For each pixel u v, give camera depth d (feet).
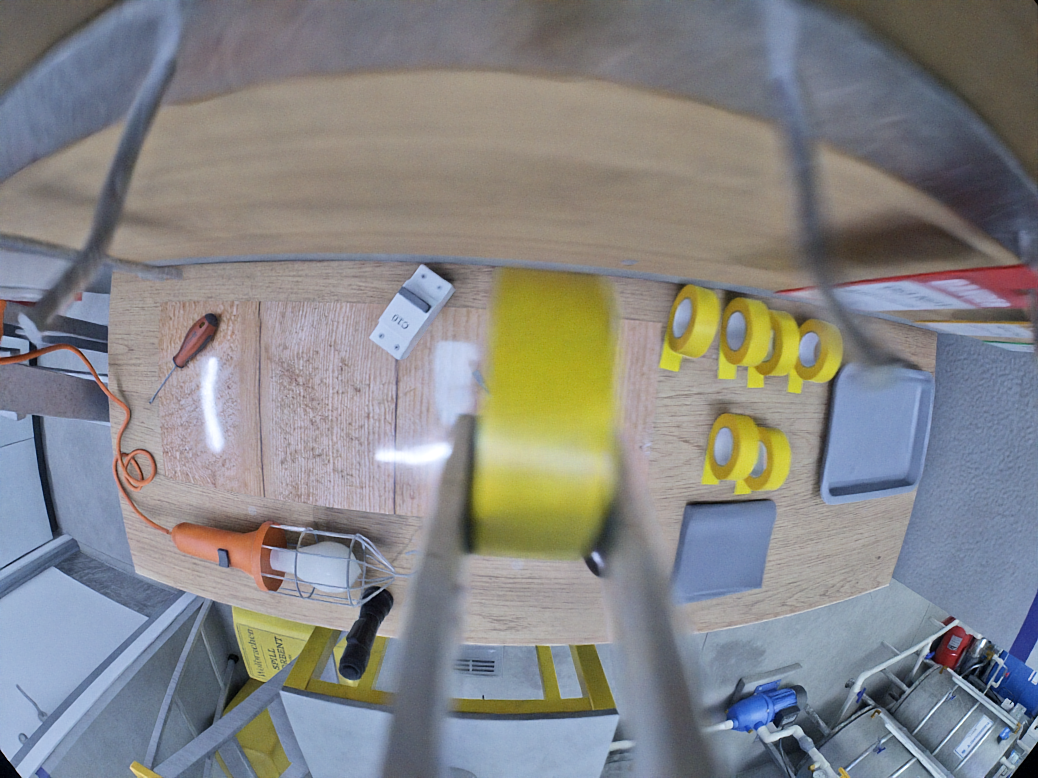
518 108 0.328
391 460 1.513
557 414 0.259
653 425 1.561
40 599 2.677
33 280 0.650
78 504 4.200
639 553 0.242
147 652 2.903
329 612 1.552
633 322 1.523
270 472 1.491
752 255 0.759
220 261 1.427
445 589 0.219
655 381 1.544
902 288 0.413
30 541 3.290
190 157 0.371
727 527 1.563
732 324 1.492
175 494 1.477
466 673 4.676
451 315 1.487
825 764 2.958
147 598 3.957
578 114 0.330
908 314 1.073
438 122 0.358
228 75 0.216
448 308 1.484
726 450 1.528
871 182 0.324
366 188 0.551
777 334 1.365
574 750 1.573
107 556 4.289
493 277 1.489
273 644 4.085
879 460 1.637
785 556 1.651
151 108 0.178
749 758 5.235
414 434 1.511
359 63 0.233
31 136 0.170
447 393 1.506
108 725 1.739
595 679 1.831
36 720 1.000
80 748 1.165
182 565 1.501
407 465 1.518
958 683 3.387
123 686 2.242
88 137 0.246
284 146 0.388
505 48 0.222
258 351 1.455
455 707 1.605
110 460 4.203
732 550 1.583
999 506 1.116
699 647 4.843
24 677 1.358
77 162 0.287
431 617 0.203
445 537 0.250
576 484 0.263
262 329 1.450
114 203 0.172
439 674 0.175
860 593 1.722
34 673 1.544
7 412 0.892
